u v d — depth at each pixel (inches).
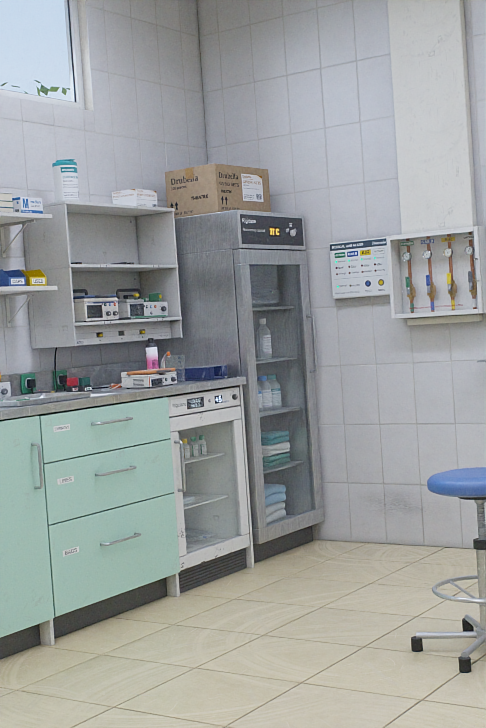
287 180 232.89
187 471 216.52
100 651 163.32
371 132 221.60
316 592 189.69
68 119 208.26
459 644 154.93
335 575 201.21
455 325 214.56
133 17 224.76
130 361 219.95
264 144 235.38
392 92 218.53
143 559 184.84
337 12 223.95
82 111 211.49
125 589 180.92
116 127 219.29
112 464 179.42
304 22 228.21
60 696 144.24
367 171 222.64
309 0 227.23
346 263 224.55
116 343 217.04
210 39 241.09
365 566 206.77
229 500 211.51
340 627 167.42
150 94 228.29
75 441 172.65
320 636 163.41
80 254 207.87
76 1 214.21
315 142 228.66
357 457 228.17
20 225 197.31
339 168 226.03
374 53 220.09
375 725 126.60
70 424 171.88
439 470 218.40
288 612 178.00
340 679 143.45
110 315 199.65
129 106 222.74
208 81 242.10
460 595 181.28
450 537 218.06
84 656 161.36
